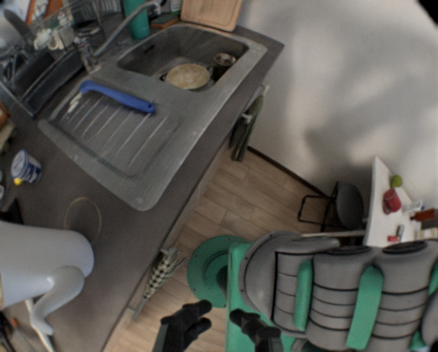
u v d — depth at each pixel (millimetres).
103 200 263
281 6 336
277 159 1241
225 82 363
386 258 83
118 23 462
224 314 969
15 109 296
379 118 464
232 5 358
